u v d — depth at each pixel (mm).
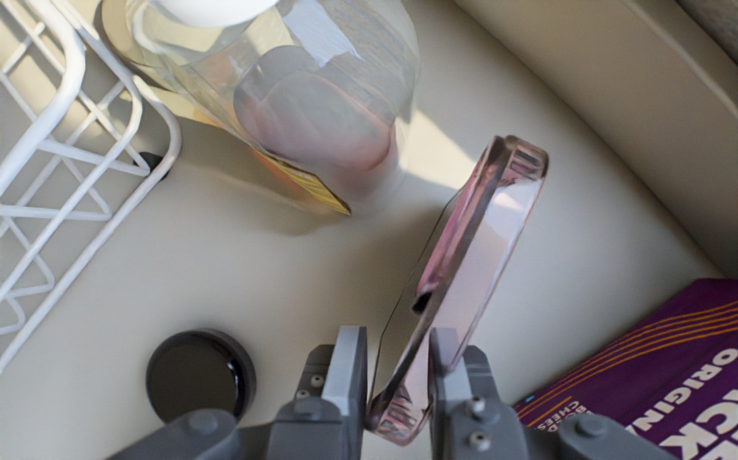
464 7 254
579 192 253
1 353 268
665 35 156
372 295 257
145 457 76
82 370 264
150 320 263
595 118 240
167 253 264
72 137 248
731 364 147
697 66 155
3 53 276
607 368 209
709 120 168
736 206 192
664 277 249
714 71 153
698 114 171
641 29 162
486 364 116
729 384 138
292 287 259
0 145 273
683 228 249
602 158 253
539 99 256
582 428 80
